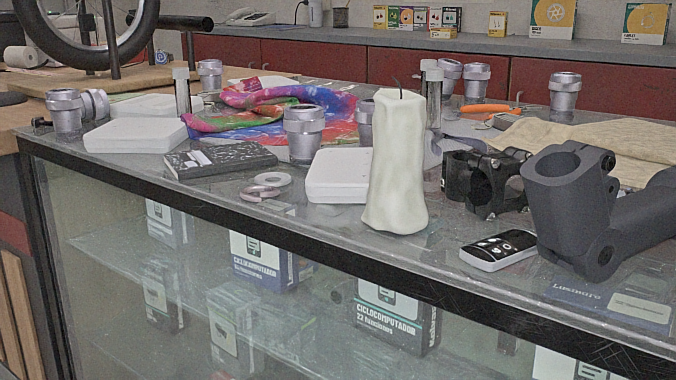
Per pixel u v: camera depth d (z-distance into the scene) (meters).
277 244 0.542
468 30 2.605
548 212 0.381
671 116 1.802
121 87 1.110
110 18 1.109
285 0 3.250
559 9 2.242
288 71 2.798
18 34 1.616
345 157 0.614
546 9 2.273
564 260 0.418
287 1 3.243
